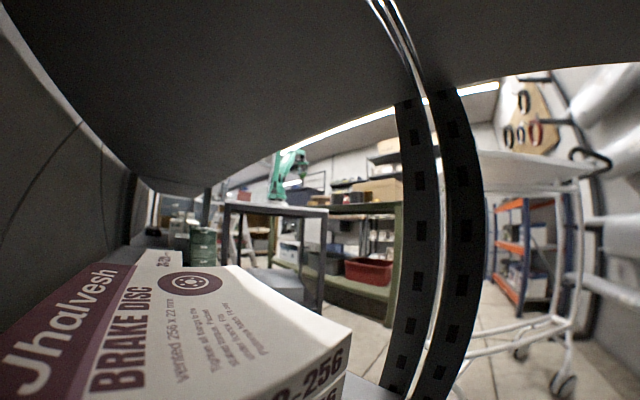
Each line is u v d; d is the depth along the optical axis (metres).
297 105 0.194
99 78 0.074
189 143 0.290
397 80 0.136
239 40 0.098
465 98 1.547
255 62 0.125
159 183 0.738
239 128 0.248
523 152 0.957
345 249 3.030
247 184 7.306
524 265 0.587
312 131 0.257
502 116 1.311
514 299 0.619
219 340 0.087
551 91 0.367
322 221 0.939
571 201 0.371
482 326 0.605
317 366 0.085
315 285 1.746
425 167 0.144
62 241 0.110
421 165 0.147
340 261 1.485
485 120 1.791
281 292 0.885
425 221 0.137
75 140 0.129
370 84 0.148
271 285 0.903
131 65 0.083
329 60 0.124
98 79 0.074
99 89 0.087
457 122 0.122
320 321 0.137
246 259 2.624
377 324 0.932
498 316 0.626
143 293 0.107
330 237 3.794
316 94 0.173
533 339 0.174
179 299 0.125
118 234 0.453
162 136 0.246
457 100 0.121
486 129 1.804
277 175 0.940
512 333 0.413
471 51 0.075
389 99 0.166
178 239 0.503
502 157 0.277
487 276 1.419
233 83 0.149
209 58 0.110
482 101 1.465
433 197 0.135
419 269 0.132
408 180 0.155
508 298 0.783
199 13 0.064
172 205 1.896
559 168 0.203
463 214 0.113
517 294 0.624
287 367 0.074
